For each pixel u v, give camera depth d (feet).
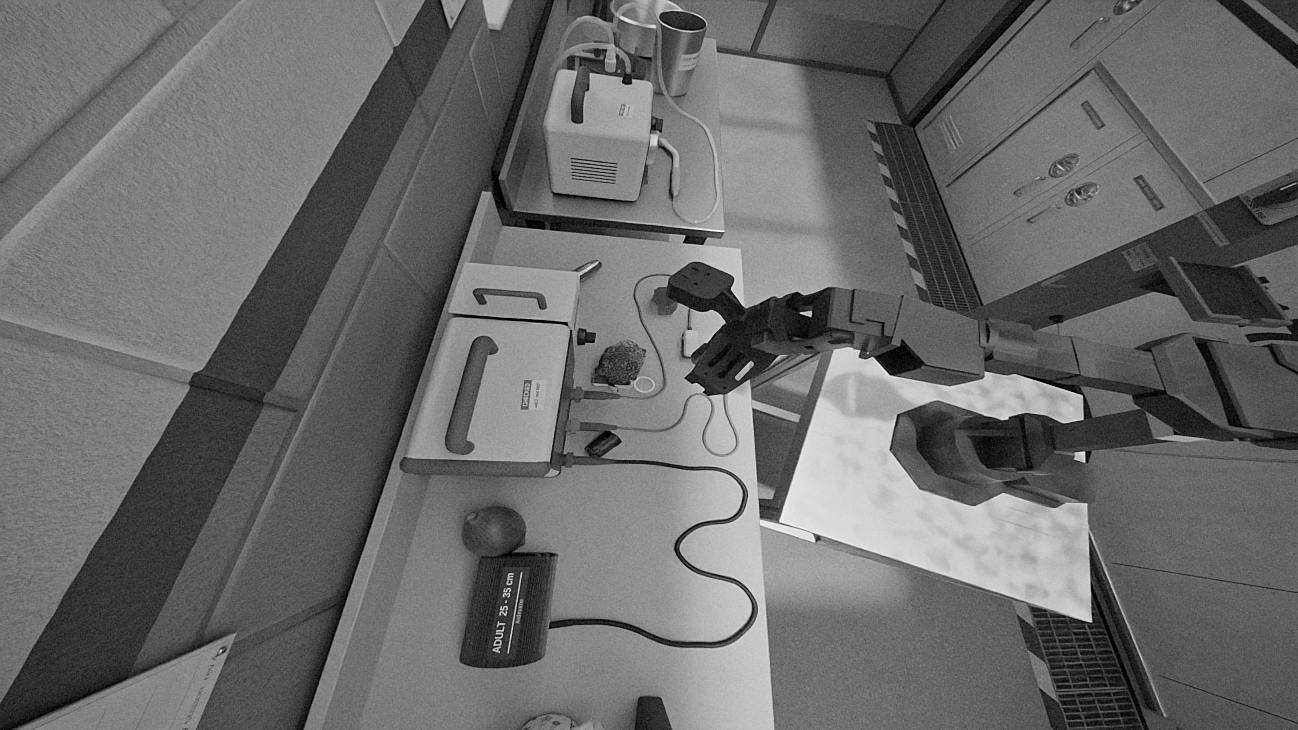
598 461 1.873
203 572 0.889
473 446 1.280
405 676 1.555
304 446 1.159
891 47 8.757
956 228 7.283
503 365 1.431
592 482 1.963
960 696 4.108
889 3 7.966
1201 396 0.981
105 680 0.723
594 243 2.622
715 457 2.100
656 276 2.570
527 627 1.546
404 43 1.423
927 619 4.386
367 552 1.453
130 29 0.652
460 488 1.873
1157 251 3.321
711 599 1.810
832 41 8.670
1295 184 2.576
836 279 6.409
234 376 0.907
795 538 4.576
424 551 1.744
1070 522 2.212
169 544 0.809
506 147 2.596
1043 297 4.145
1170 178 4.530
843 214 7.113
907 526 2.082
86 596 0.680
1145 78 4.854
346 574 1.447
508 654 1.489
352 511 1.439
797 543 4.554
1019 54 6.477
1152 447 4.421
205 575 0.895
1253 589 3.658
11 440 0.572
